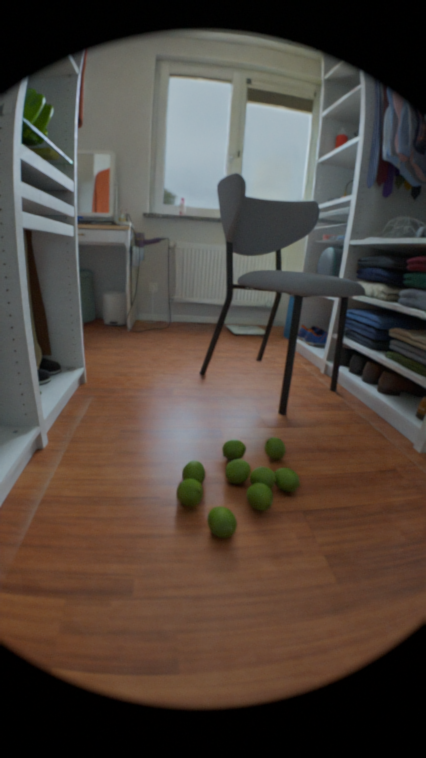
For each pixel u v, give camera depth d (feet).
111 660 1.259
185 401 4.026
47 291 3.852
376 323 4.113
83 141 7.075
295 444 3.223
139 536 2.018
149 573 1.760
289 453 3.061
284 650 1.354
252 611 1.566
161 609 1.551
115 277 8.437
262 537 2.072
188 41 6.309
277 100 7.373
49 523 2.036
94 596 1.581
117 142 7.181
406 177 3.820
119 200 7.718
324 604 1.600
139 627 1.444
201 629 1.459
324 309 6.686
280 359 6.084
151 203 8.116
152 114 7.266
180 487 2.261
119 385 4.379
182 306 8.928
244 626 1.483
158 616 1.512
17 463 2.295
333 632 1.433
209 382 4.704
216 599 1.629
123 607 1.541
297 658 1.308
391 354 3.828
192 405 3.930
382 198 4.390
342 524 2.196
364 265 4.403
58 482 2.439
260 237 4.795
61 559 1.781
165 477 2.612
